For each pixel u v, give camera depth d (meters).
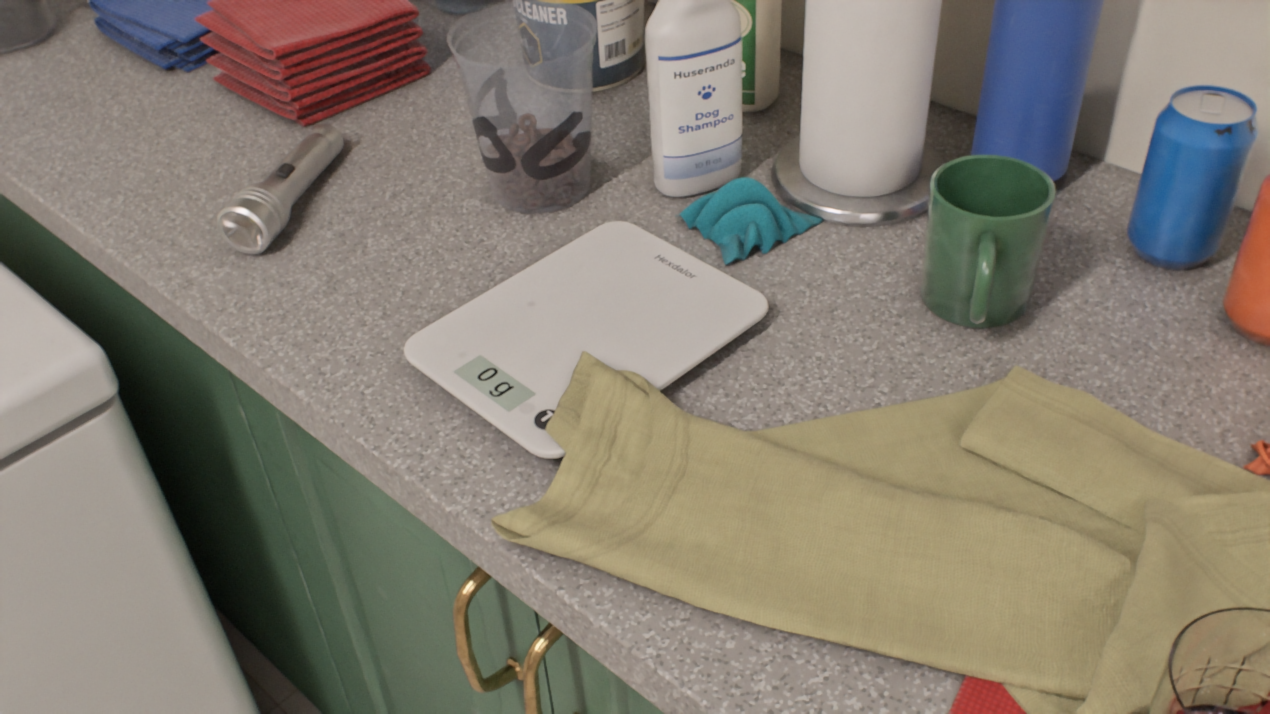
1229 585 0.663
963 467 0.756
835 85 0.920
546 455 0.765
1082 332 0.852
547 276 0.906
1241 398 0.794
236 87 1.182
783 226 0.949
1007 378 0.794
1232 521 0.692
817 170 0.979
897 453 0.769
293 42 1.090
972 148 0.998
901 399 0.810
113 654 1.151
